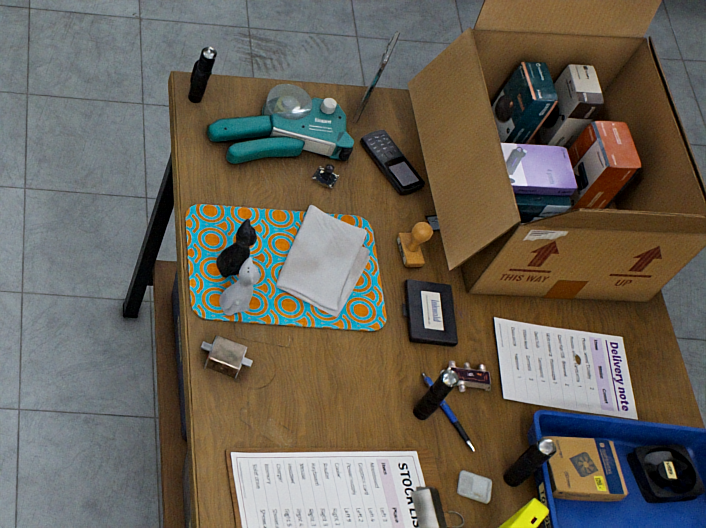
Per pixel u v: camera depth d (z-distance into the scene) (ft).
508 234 6.115
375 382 6.184
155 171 9.864
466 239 6.302
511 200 6.076
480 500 5.898
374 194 6.830
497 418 6.160
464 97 6.564
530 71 6.796
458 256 6.326
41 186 9.645
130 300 8.896
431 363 6.285
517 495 5.946
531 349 6.401
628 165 6.570
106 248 9.406
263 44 10.754
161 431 7.891
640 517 5.952
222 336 6.218
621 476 5.946
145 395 8.767
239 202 6.688
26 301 9.064
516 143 6.996
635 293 6.566
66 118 10.044
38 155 9.805
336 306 6.324
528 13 6.645
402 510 5.813
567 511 5.920
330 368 6.195
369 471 5.900
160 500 8.352
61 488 8.309
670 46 11.298
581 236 6.102
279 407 6.040
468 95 6.539
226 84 7.135
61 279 9.205
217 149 6.868
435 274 6.587
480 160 6.340
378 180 6.887
